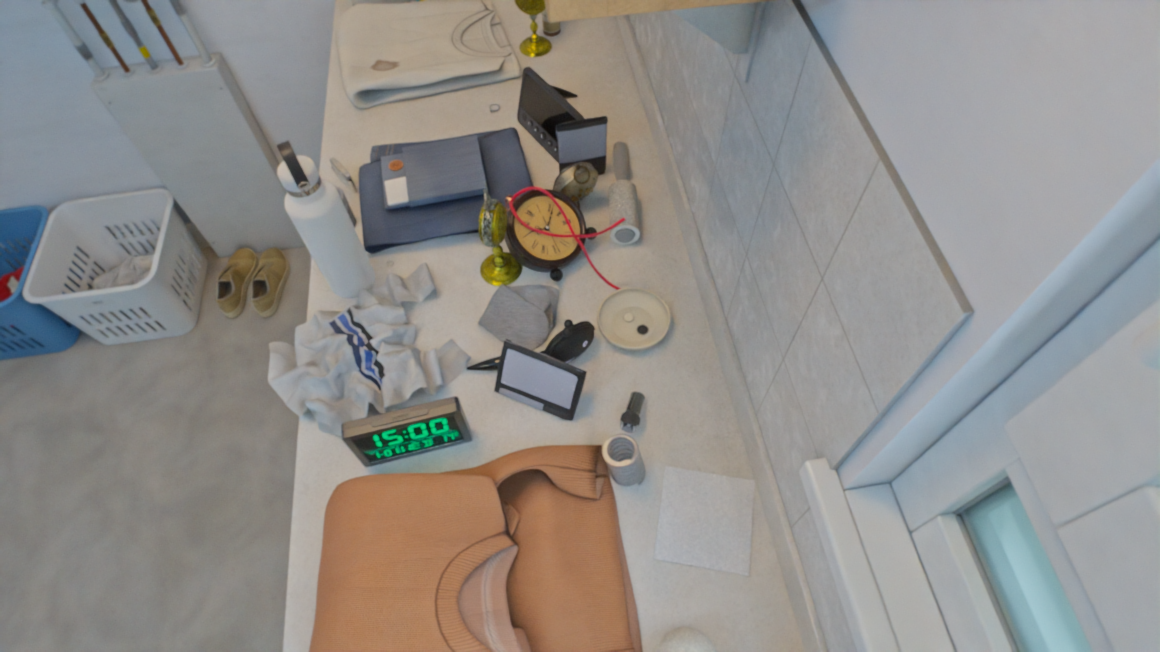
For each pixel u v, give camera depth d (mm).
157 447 1910
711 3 503
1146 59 275
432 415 830
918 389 491
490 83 1321
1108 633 369
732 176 829
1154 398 323
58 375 2041
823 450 663
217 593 1695
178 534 1776
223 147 1893
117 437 1928
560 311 1032
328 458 910
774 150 683
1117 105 293
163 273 1941
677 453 907
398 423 825
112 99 1707
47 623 1657
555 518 832
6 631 1646
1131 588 350
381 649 698
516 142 1164
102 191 2040
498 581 793
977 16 374
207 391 2005
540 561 797
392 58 1336
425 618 723
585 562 820
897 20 451
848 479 632
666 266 1074
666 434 922
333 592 739
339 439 925
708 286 985
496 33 1399
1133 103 285
